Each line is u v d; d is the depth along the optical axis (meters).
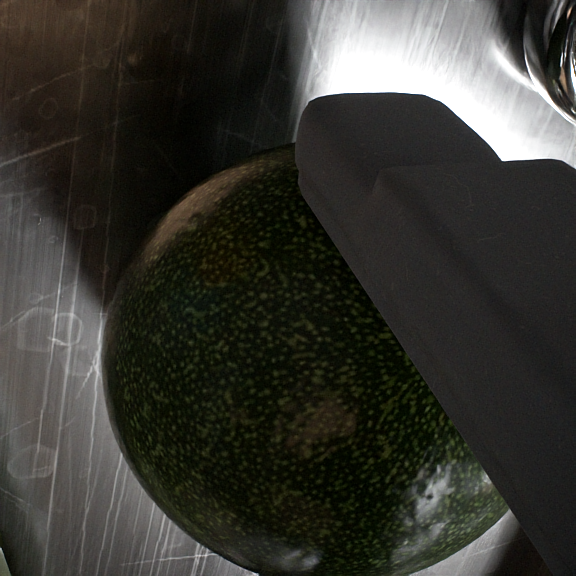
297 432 0.112
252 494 0.117
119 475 0.236
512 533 0.288
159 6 0.172
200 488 0.121
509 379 0.068
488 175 0.088
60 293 0.202
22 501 0.234
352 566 0.123
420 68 0.191
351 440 0.112
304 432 0.112
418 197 0.083
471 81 0.196
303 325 0.112
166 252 0.127
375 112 0.108
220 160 0.193
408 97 0.113
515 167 0.091
